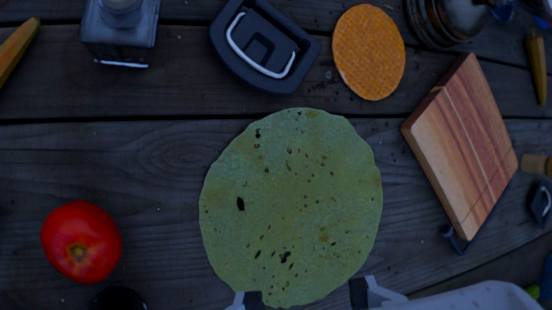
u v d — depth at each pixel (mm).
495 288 131
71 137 266
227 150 311
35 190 256
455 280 447
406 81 382
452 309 128
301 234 343
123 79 278
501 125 426
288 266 340
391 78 367
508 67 460
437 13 341
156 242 297
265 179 322
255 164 320
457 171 396
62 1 253
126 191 285
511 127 470
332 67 346
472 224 417
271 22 312
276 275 335
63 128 263
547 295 550
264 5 296
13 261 250
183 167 301
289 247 339
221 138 312
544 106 512
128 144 283
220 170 309
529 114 490
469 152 402
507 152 437
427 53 392
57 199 264
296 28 308
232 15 287
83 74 266
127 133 283
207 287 316
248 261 326
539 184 491
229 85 311
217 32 283
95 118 371
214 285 318
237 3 287
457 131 391
